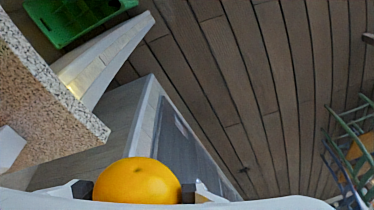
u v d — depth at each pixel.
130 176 0.109
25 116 0.205
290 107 1.457
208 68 1.183
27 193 0.074
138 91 1.024
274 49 1.116
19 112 0.200
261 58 1.155
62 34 0.794
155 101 1.051
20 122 0.211
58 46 0.749
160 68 1.159
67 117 0.212
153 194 0.106
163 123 0.980
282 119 1.544
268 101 1.398
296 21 0.993
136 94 1.003
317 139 1.789
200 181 1.152
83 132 0.232
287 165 2.086
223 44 1.080
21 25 0.742
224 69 1.195
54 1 0.777
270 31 1.034
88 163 0.678
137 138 0.725
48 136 0.233
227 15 0.962
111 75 0.380
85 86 0.293
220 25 1.000
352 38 1.062
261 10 0.948
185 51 1.094
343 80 1.304
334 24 0.998
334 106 1.490
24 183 0.711
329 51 1.132
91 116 0.242
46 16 0.706
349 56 1.165
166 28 0.992
